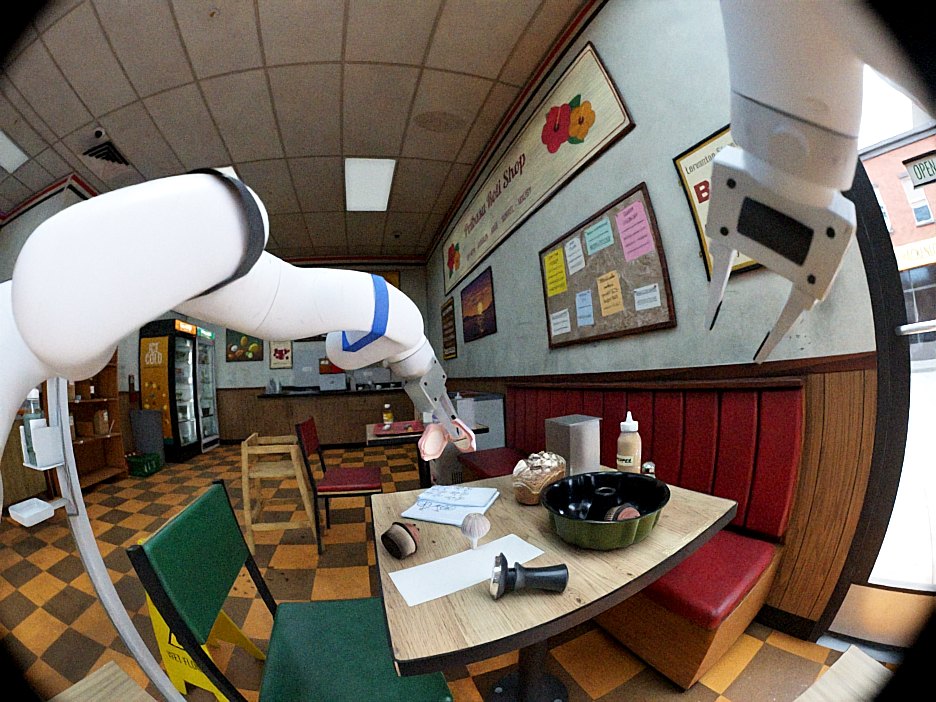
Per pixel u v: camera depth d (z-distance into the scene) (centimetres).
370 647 47.2
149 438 266.7
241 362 471.1
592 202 152.2
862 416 34.0
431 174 327.1
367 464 369.1
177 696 21.0
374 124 232.8
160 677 21.0
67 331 6.4
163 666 36.3
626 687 50.2
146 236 10.2
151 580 21.6
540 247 209.0
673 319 109.6
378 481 171.4
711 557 58.7
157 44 65.9
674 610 49.0
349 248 515.4
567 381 188.4
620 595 31.7
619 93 110.5
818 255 8.3
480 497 71.8
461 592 37.1
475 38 145.8
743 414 72.7
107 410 204.5
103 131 100.2
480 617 31.2
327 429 447.4
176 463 300.4
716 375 91.7
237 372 467.4
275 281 25.4
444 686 36.8
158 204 10.8
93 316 7.8
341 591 120.6
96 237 7.4
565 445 79.2
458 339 404.3
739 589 41.3
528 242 224.0
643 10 72.1
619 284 139.6
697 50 60.8
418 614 32.2
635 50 90.5
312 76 160.9
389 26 129.1
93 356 8.4
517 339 251.2
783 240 9.6
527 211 218.4
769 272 66.9
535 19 125.0
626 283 135.0
